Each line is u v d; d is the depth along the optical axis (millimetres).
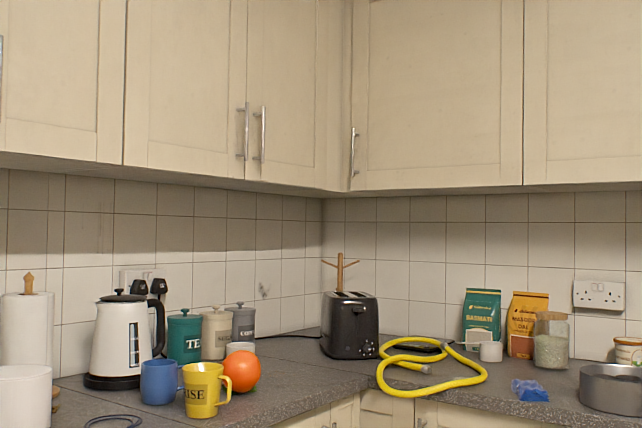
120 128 1356
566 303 1940
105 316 1480
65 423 1202
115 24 1347
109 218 1690
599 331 1880
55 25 1237
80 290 1616
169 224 1864
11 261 1465
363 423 1696
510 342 1928
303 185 1908
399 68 1980
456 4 1868
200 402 1240
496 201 2088
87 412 1276
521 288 2027
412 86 1949
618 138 1584
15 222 1473
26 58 1187
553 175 1673
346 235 2452
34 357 1349
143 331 1513
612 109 1595
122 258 1724
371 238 2382
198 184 1874
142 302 1523
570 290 1934
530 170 1711
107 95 1329
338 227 2477
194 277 1946
